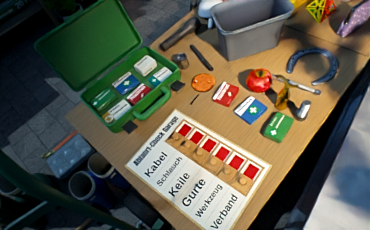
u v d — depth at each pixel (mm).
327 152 1193
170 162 621
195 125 668
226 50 742
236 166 590
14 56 2231
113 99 751
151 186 596
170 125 680
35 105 1863
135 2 2402
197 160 610
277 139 600
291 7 671
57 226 1348
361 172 692
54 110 1807
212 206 550
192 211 550
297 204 1100
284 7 695
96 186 1164
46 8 2173
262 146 616
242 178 553
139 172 620
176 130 669
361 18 744
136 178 621
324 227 634
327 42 766
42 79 2009
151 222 1059
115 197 1386
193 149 627
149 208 1074
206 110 699
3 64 2194
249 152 605
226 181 575
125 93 767
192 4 957
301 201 1104
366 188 668
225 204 548
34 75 2051
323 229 632
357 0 846
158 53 781
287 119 621
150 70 795
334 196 670
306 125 629
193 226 541
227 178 574
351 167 703
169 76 721
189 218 544
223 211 541
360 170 695
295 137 616
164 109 723
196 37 869
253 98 680
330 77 686
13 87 2009
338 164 713
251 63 767
